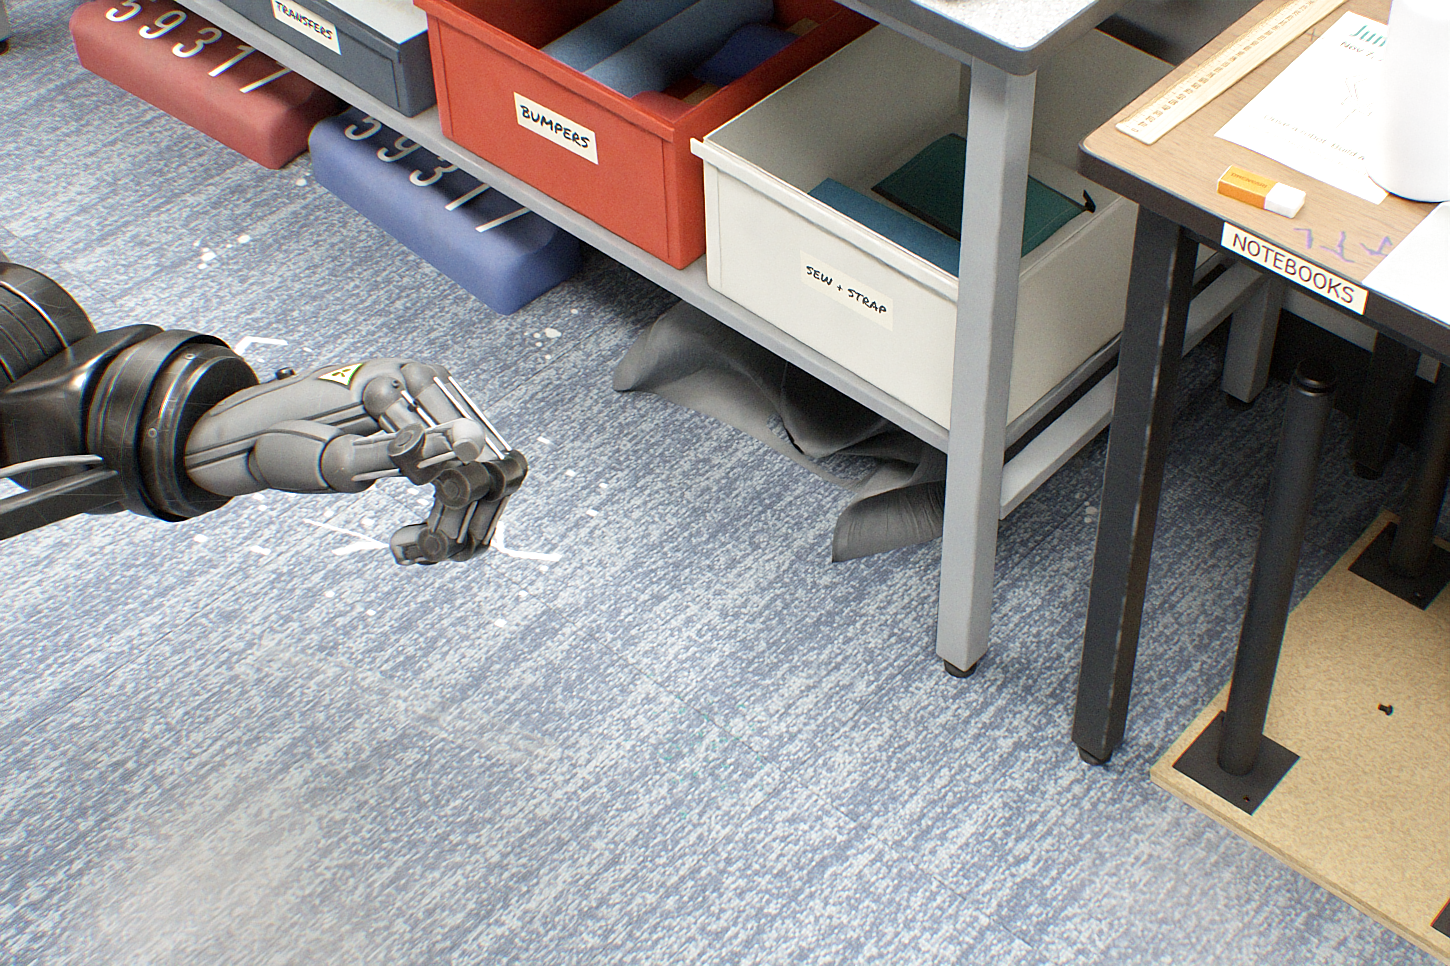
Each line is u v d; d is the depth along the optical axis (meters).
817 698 2.288
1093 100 2.434
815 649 2.336
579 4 2.635
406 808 2.186
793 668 2.317
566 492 2.499
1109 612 2.073
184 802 2.191
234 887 2.120
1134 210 2.204
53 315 0.811
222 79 2.927
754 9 2.659
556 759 2.230
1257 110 1.762
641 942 2.078
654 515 2.474
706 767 2.224
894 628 2.357
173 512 0.777
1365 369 2.542
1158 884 2.129
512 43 2.354
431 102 2.588
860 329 2.220
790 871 2.136
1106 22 2.531
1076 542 2.449
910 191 2.479
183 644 2.336
